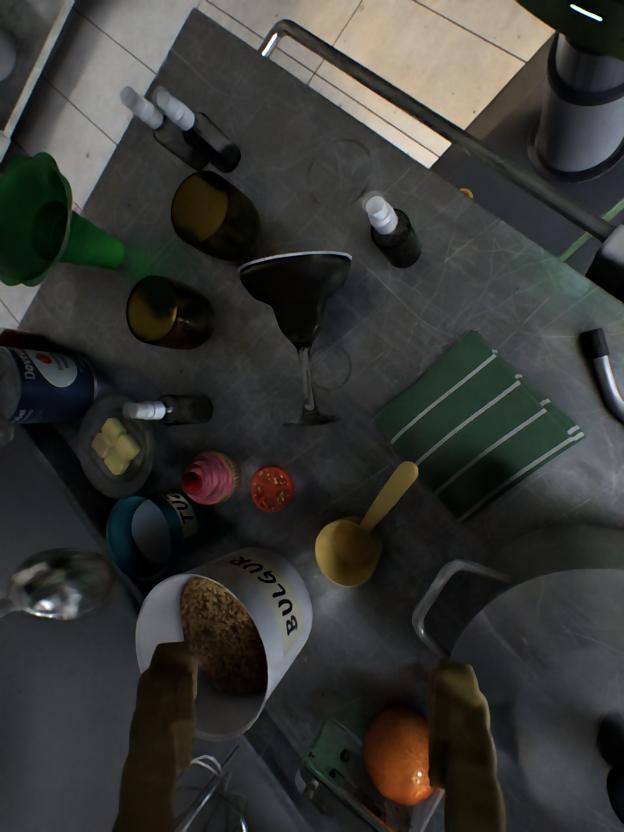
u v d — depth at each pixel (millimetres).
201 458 538
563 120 800
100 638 509
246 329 553
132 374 629
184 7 1667
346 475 502
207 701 477
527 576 322
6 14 1801
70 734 420
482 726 157
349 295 499
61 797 381
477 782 133
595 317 405
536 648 298
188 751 151
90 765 411
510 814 308
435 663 465
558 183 970
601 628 283
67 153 1924
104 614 535
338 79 1426
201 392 581
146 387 619
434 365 458
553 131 850
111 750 431
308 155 517
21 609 272
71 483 625
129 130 626
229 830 444
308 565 522
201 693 485
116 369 641
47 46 1723
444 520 460
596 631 284
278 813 487
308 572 522
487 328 442
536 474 426
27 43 1752
